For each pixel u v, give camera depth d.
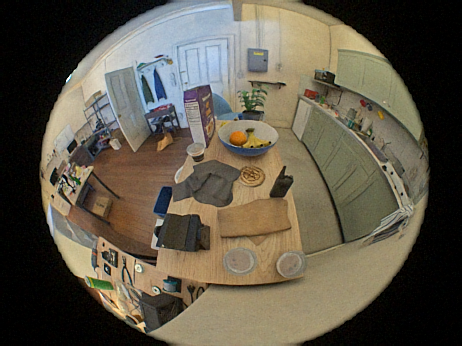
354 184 0.855
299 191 1.420
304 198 1.347
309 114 1.657
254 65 1.435
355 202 0.813
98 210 1.001
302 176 1.585
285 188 0.337
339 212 1.041
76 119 0.983
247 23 0.688
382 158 0.615
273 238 0.295
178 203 0.371
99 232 0.841
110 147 2.423
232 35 0.954
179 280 0.274
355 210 0.791
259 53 1.222
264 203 0.328
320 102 1.435
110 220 1.035
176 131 2.521
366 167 0.686
